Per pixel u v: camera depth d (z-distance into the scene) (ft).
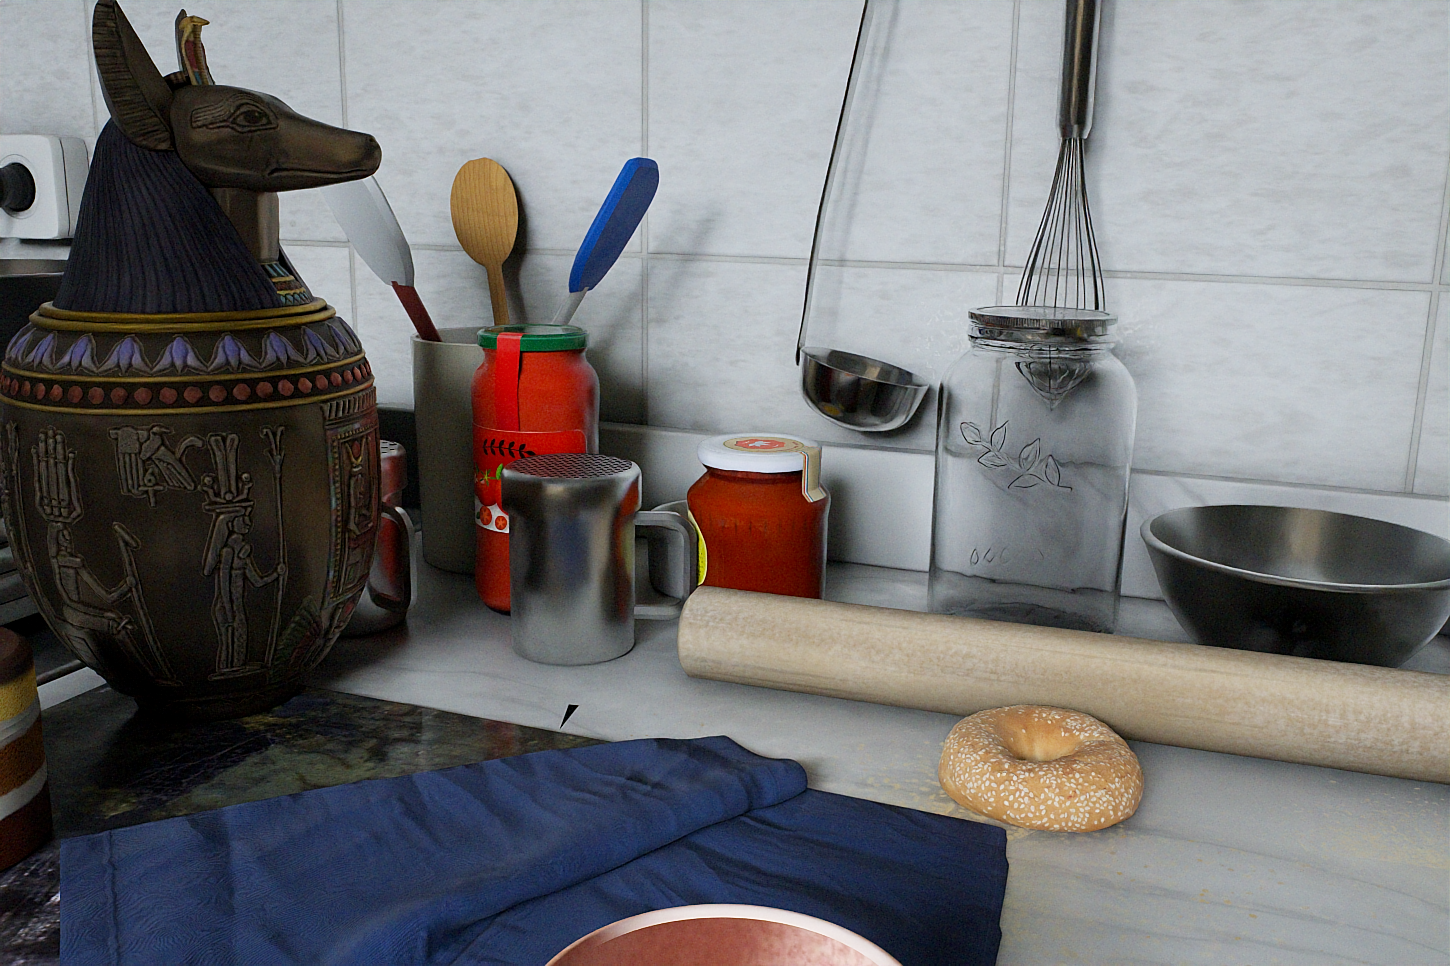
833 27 2.743
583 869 1.504
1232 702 1.877
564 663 2.255
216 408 1.733
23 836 1.557
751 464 2.251
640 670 2.248
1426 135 2.393
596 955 0.893
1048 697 1.960
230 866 1.545
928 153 2.727
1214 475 2.639
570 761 1.846
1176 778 1.866
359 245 2.635
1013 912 1.509
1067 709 1.882
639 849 1.562
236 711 1.972
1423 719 1.800
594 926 1.435
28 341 1.775
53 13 3.480
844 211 2.817
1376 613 1.998
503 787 1.763
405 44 3.116
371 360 3.342
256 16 3.250
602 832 1.557
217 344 1.752
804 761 1.902
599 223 2.564
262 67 3.275
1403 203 2.430
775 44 2.795
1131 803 1.707
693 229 2.950
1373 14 2.383
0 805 1.520
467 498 2.725
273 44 3.249
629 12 2.897
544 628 2.247
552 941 1.405
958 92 2.679
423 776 1.792
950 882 1.558
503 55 3.030
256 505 1.785
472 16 3.037
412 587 2.309
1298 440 2.584
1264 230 2.526
